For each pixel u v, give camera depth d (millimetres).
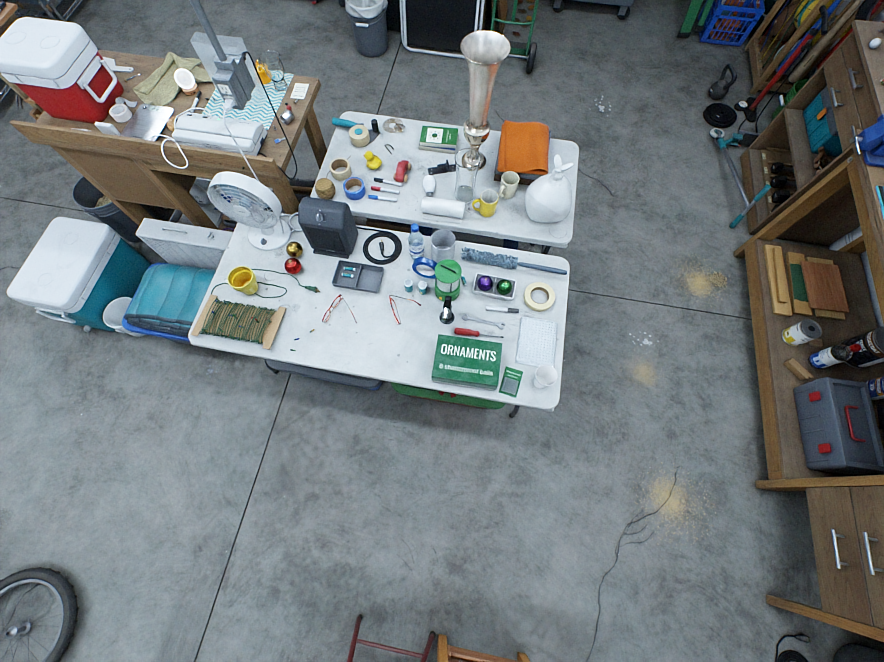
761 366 2212
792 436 2005
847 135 2051
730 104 3118
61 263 2159
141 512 2076
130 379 2336
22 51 1616
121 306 2371
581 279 2562
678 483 2114
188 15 3546
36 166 2925
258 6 3587
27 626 1879
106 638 1879
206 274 2123
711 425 2223
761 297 2304
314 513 2070
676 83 3205
